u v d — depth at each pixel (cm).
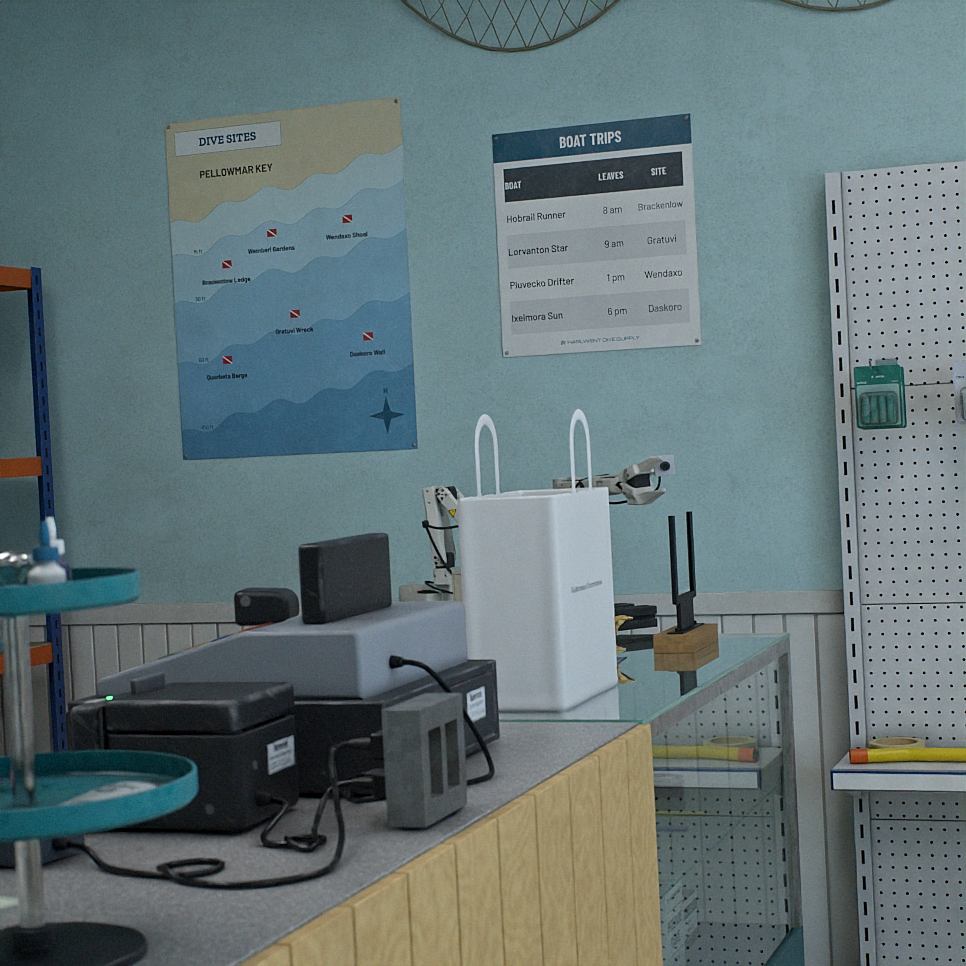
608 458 389.3
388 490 406.1
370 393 406.3
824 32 370.8
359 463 408.1
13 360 436.2
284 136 410.5
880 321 364.3
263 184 412.7
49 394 433.4
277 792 195.2
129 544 428.0
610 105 386.0
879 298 364.2
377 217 404.0
